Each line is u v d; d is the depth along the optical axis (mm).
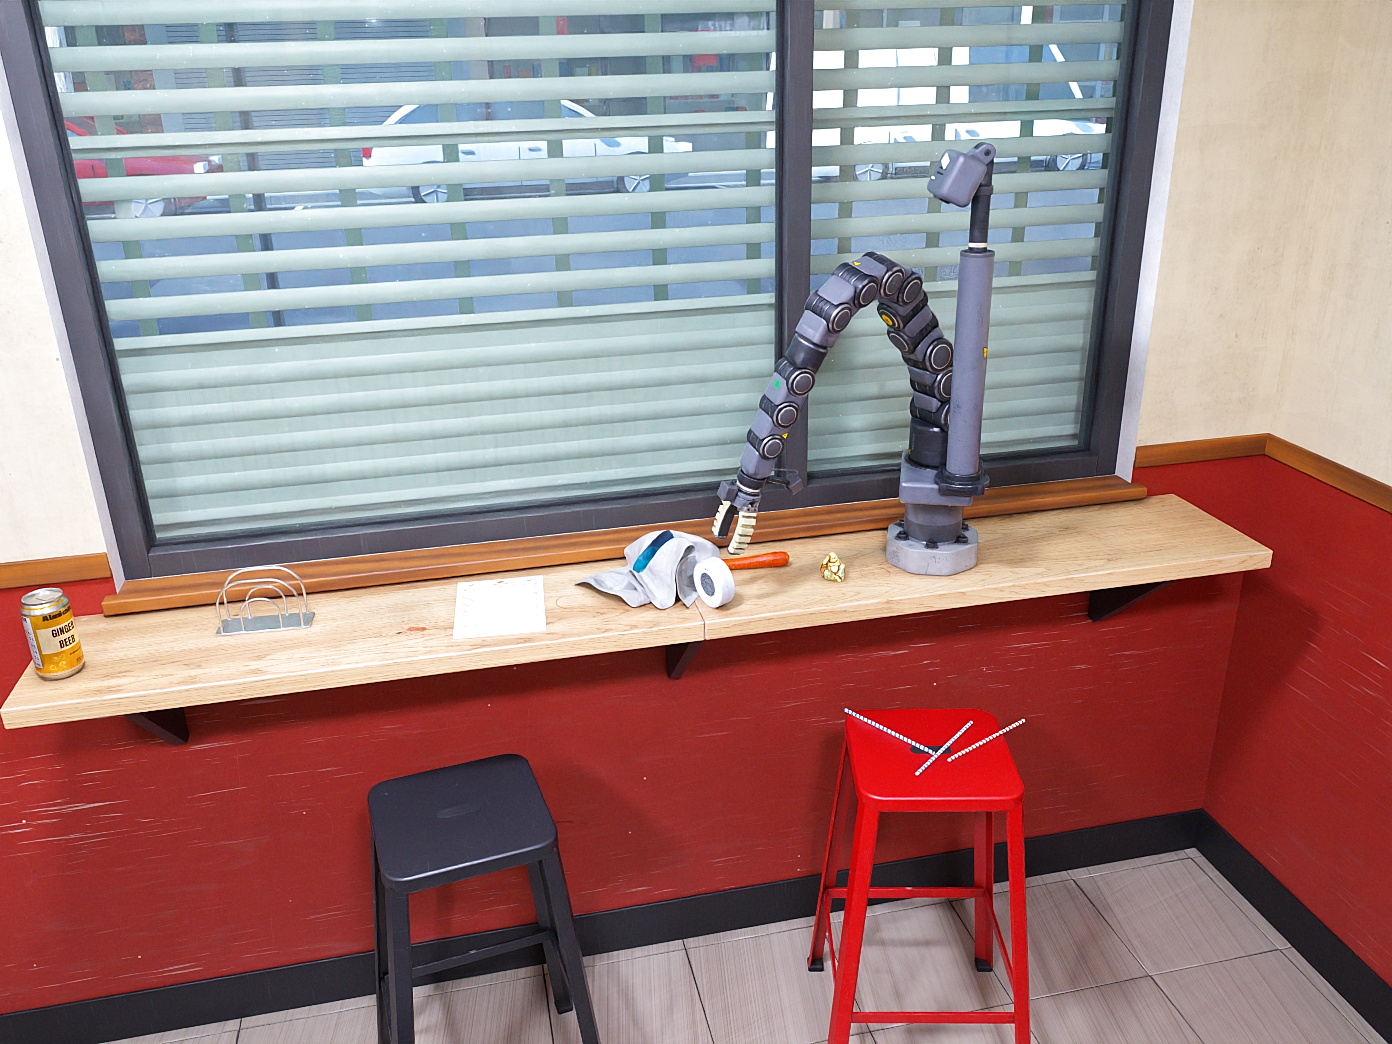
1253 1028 2195
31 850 2058
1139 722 2517
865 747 1970
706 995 2308
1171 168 2050
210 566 1993
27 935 2120
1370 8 1952
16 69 1660
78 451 1822
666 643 1837
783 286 2053
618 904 2391
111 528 1927
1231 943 2403
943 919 2491
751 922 2478
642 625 1832
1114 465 2321
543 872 2100
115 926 2153
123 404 1893
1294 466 2234
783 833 2416
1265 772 2425
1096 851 2623
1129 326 2211
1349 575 2134
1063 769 2520
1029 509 2215
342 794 2153
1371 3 1948
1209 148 2050
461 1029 2243
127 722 2008
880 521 2153
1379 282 1994
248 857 2160
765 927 2482
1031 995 2287
